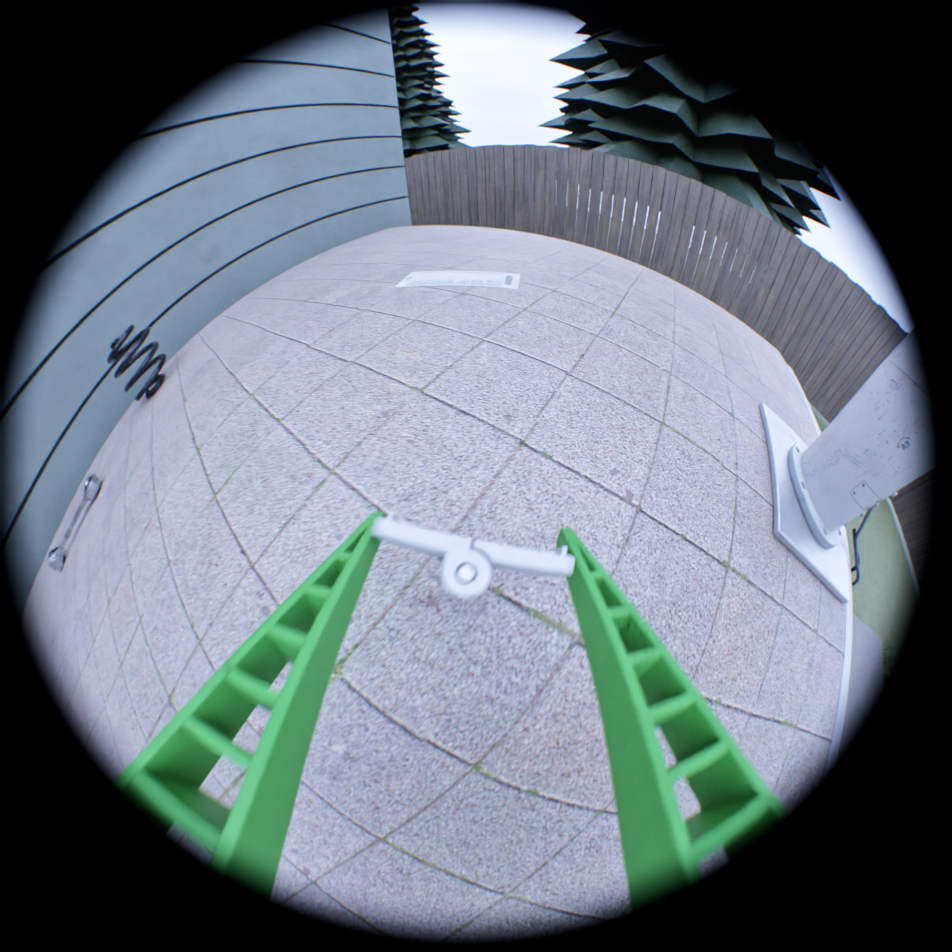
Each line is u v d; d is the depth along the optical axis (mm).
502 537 143
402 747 84
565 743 82
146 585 114
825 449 91
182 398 256
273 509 156
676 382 208
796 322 1158
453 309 275
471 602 126
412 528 79
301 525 150
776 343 1582
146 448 210
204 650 98
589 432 177
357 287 350
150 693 60
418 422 187
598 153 1324
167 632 97
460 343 235
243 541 143
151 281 243
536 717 92
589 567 79
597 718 87
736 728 54
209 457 185
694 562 124
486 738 88
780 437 161
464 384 205
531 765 76
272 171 313
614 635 51
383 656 112
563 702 95
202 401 238
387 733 89
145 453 205
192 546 139
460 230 588
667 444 170
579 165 1597
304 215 533
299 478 168
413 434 181
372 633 118
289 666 104
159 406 265
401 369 219
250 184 296
